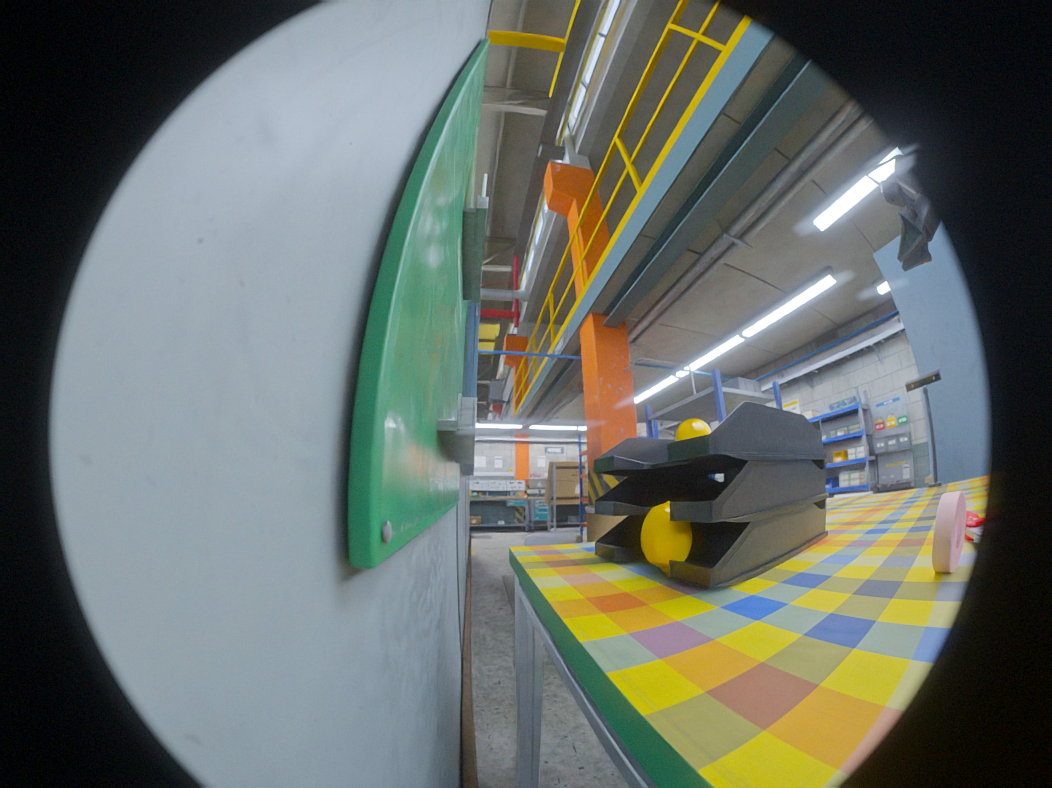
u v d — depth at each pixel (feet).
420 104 0.429
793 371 11.201
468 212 1.471
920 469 4.189
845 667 0.208
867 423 7.015
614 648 0.565
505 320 31.791
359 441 0.384
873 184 1.694
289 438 0.255
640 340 11.142
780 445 1.011
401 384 0.516
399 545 0.506
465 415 1.069
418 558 0.979
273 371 0.220
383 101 0.265
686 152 3.864
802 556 0.907
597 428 9.779
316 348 0.300
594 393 10.062
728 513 0.855
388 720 0.413
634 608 0.792
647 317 9.499
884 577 0.394
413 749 0.511
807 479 1.063
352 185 0.291
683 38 3.774
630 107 5.345
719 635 0.522
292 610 0.224
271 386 0.219
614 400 9.776
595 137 11.134
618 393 9.843
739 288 7.753
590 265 10.660
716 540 1.471
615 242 7.635
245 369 0.178
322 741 0.183
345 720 0.256
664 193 4.969
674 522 1.069
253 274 0.164
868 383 6.870
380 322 0.416
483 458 28.440
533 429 29.630
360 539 0.362
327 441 0.346
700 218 5.019
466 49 0.622
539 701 1.619
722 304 8.805
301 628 0.232
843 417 8.326
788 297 7.346
